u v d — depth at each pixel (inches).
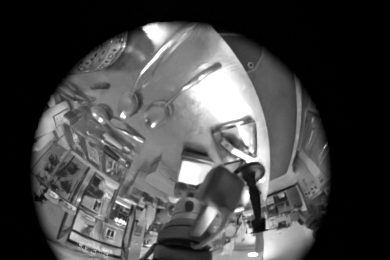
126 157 13.02
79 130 7.94
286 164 41.25
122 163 12.84
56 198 5.89
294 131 20.76
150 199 20.49
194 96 5.46
